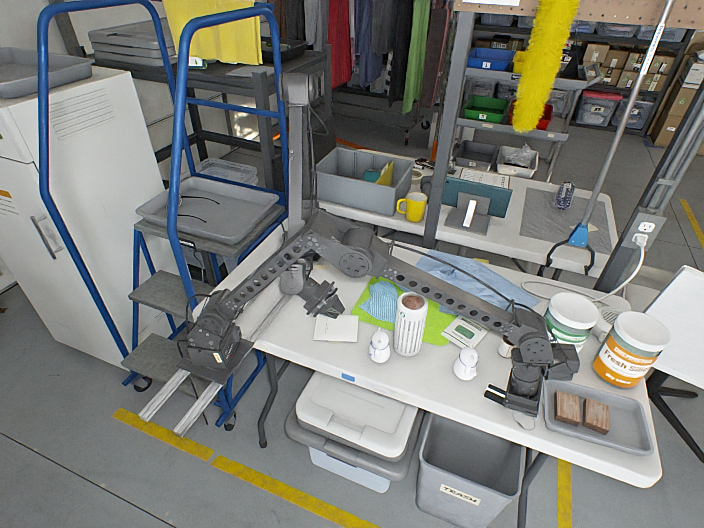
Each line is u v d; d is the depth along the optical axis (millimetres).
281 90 999
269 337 1120
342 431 1285
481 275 1351
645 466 866
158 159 2278
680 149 1029
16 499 1459
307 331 1140
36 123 1202
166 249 1831
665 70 4082
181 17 1356
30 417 1706
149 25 1837
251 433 1675
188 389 1545
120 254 1603
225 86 1555
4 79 1312
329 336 1116
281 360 1969
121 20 2511
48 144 1173
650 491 1535
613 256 1274
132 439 1643
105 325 1657
